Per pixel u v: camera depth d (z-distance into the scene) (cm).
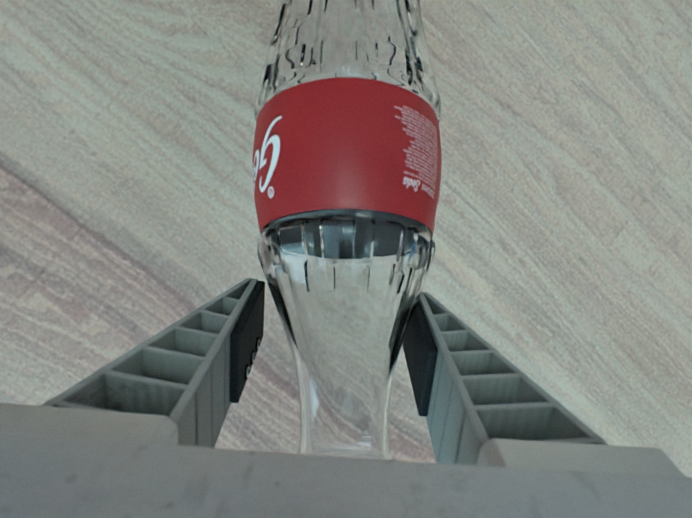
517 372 8.8
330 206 10.1
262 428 21.9
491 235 22.9
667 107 23.8
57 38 21.7
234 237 22.0
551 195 23.2
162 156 21.9
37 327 21.3
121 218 21.7
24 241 21.3
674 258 23.6
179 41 22.1
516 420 7.7
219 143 22.1
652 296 23.5
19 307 21.2
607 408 23.2
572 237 23.2
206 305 10.5
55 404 6.6
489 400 8.7
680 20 24.0
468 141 23.0
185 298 21.8
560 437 7.6
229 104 22.2
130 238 21.7
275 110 11.1
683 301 23.6
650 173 23.6
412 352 11.5
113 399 7.6
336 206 10.1
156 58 22.0
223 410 9.5
